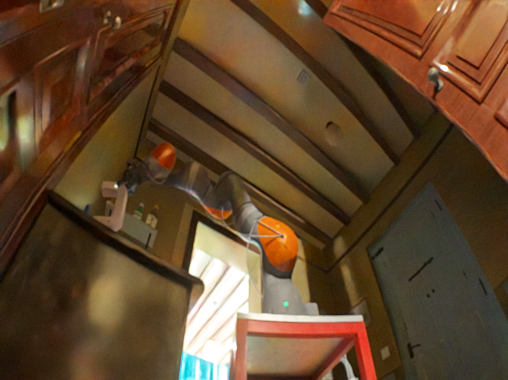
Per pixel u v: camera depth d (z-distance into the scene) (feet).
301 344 2.363
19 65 1.065
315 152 7.868
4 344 1.135
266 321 2.046
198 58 6.266
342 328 2.081
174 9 4.583
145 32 3.543
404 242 6.991
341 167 8.463
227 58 6.520
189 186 3.912
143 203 6.282
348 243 9.362
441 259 5.561
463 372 3.890
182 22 5.924
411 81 2.246
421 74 2.118
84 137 2.636
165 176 4.025
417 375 5.025
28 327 1.354
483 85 1.407
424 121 7.312
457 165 5.704
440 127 6.625
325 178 8.726
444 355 4.560
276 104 7.271
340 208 9.501
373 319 6.995
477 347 3.794
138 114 5.466
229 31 6.114
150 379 1.846
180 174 3.917
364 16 3.652
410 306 6.030
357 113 7.096
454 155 5.880
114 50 2.659
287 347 2.393
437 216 6.128
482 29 1.420
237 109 7.361
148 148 7.585
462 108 1.559
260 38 6.223
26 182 1.605
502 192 4.122
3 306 1.261
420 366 5.054
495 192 4.327
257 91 7.055
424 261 6.070
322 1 5.615
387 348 6.093
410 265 6.519
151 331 2.114
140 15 2.938
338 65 6.551
